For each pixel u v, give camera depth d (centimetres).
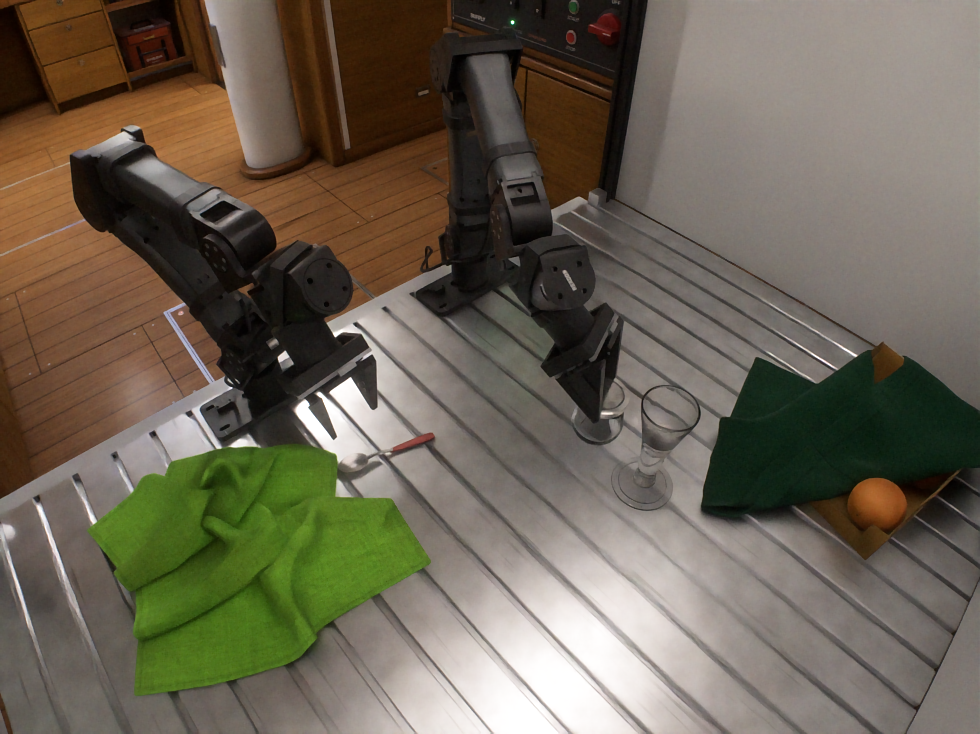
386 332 93.8
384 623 61.8
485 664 59.0
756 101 90.2
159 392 176.8
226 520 68.7
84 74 327.6
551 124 139.2
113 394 175.6
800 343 94.2
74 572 63.6
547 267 60.0
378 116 278.3
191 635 59.4
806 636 60.8
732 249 107.9
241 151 290.4
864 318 93.6
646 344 93.2
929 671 57.1
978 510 71.6
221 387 85.2
